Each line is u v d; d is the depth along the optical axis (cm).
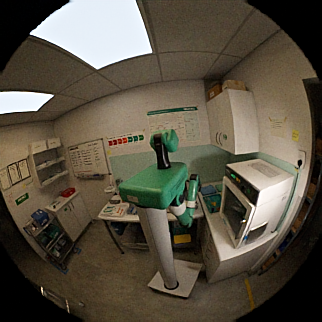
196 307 41.8
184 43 62.7
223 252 61.0
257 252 54.2
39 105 88.7
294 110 34.4
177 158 177.9
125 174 191.1
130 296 67.8
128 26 36.9
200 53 76.9
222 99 99.9
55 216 120.7
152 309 46.9
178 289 65.2
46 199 146.6
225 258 54.7
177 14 28.4
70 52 40.6
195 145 171.8
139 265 126.7
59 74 59.8
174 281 63.0
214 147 169.1
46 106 105.3
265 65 44.4
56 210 134.1
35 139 134.0
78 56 50.4
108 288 75.6
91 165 193.4
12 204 58.5
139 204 41.4
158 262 51.0
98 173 195.5
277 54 22.8
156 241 45.2
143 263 130.8
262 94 66.8
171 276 57.7
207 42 57.2
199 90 152.0
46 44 16.9
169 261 51.7
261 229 49.4
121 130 175.9
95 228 212.4
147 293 75.2
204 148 170.9
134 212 136.1
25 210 85.7
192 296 62.3
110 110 169.9
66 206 162.6
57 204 151.4
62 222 139.5
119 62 82.2
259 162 79.6
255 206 48.7
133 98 163.2
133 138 177.1
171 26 41.4
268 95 59.2
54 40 18.9
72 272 83.5
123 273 109.2
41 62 29.4
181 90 154.8
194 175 99.3
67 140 188.5
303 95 19.5
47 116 142.5
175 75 133.3
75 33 24.9
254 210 48.9
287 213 43.6
